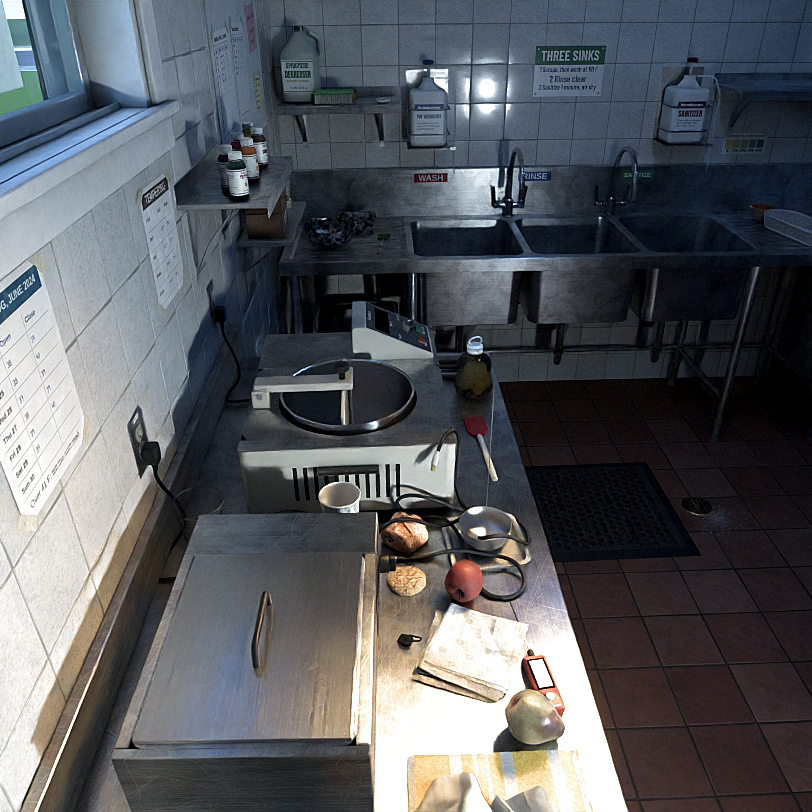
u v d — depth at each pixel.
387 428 1.384
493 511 1.366
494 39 2.914
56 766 0.863
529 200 3.217
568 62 2.964
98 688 0.994
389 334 1.620
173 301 1.472
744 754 1.917
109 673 1.034
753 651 2.216
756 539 2.667
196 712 0.866
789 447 3.198
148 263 1.321
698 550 2.616
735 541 2.659
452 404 1.802
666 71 2.994
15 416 0.831
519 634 1.141
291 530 1.170
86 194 1.026
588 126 3.103
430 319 2.893
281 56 2.775
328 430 1.371
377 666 1.106
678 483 2.976
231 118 2.056
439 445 1.329
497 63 2.961
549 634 1.158
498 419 1.737
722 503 2.856
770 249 2.809
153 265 1.343
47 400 0.911
